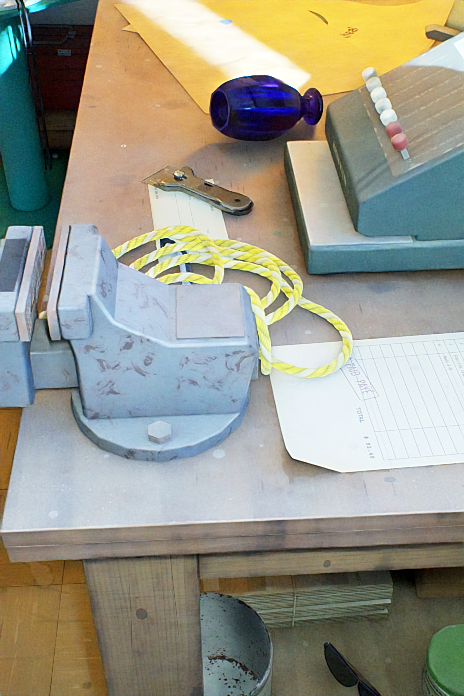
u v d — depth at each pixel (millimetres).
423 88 782
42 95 2632
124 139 972
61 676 1383
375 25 1244
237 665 1180
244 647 1147
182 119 1011
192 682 772
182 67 1125
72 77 2589
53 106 2654
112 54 1166
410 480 583
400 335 702
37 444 609
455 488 577
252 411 634
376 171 731
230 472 589
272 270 749
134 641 721
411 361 676
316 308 719
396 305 733
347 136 796
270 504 567
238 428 621
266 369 635
